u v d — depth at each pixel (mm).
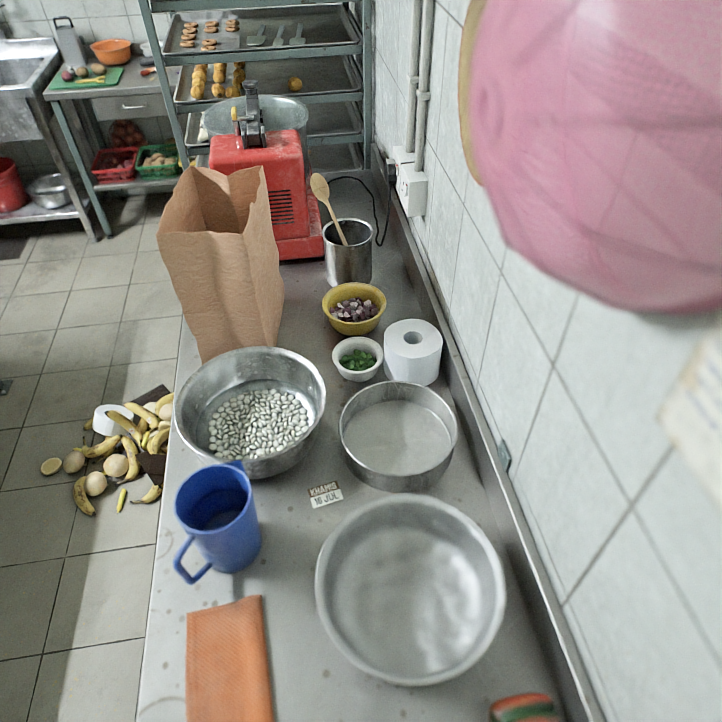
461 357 1092
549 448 725
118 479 2019
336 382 1164
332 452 1039
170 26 1744
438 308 1192
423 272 1284
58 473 2041
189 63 1571
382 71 1538
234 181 1113
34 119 2638
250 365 1112
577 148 330
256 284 1039
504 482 885
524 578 825
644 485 520
